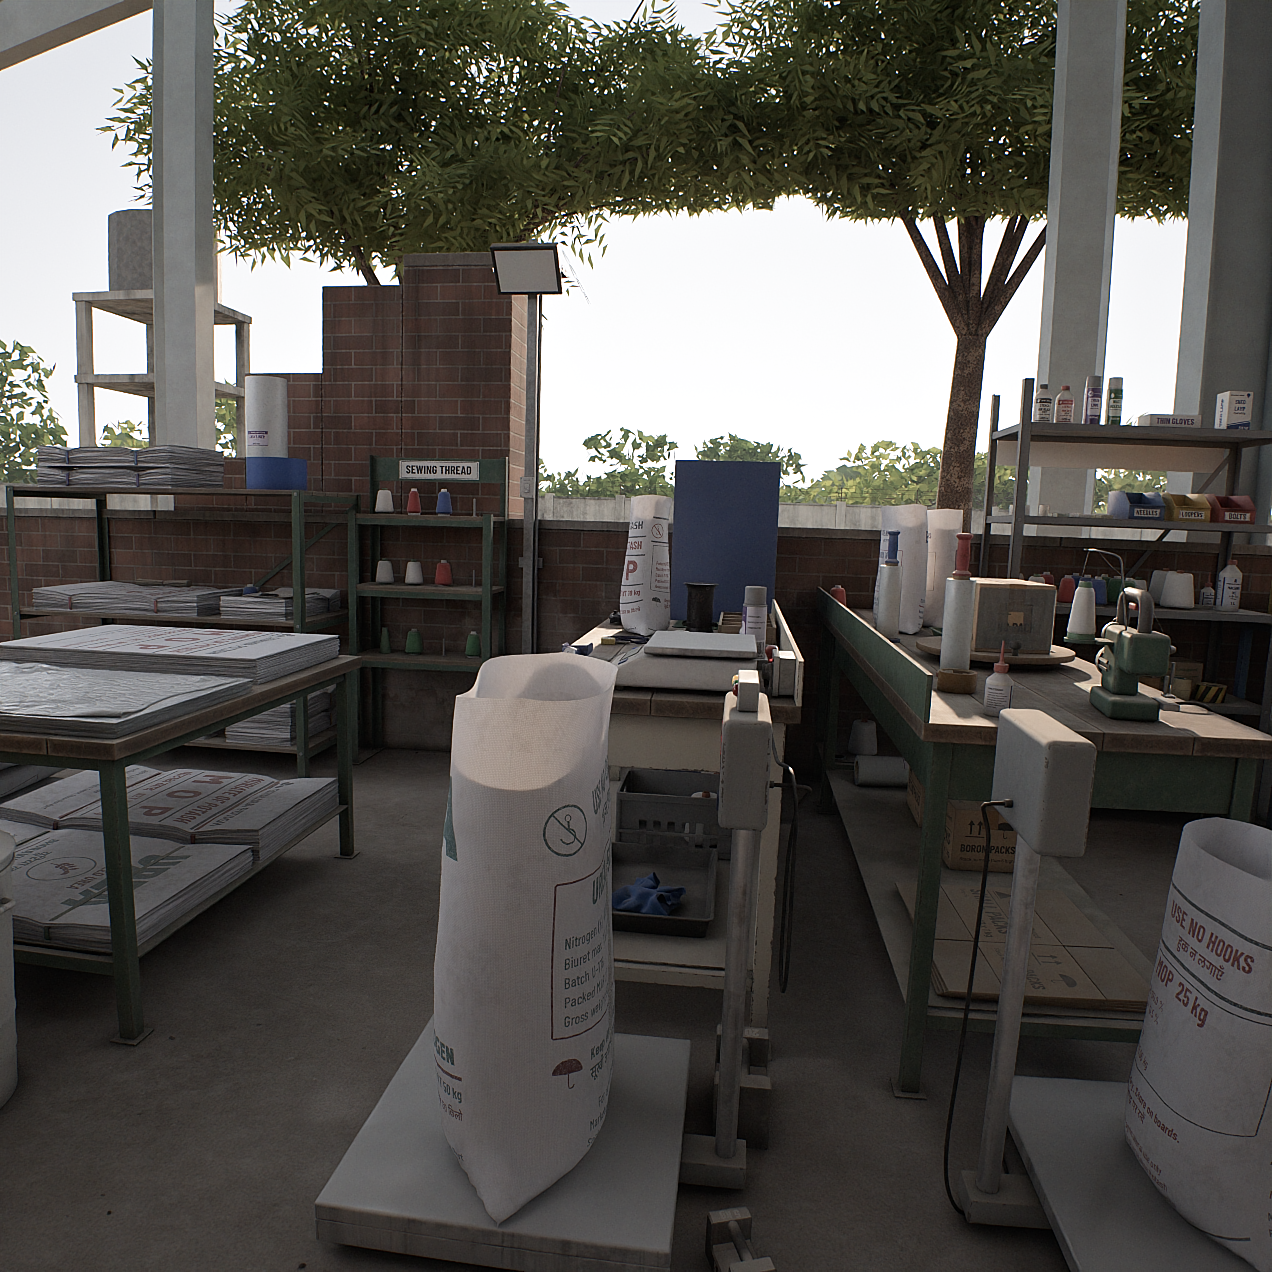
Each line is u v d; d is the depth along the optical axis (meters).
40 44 7.570
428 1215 1.403
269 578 4.668
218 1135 1.715
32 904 2.126
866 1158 1.716
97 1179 1.572
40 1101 1.777
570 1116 1.483
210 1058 1.965
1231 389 4.421
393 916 2.731
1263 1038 1.294
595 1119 1.535
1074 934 2.223
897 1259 1.465
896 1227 1.537
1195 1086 1.375
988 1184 1.528
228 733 4.153
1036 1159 1.562
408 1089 1.726
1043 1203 1.481
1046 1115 1.686
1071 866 3.289
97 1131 1.701
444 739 4.673
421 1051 1.855
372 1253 1.447
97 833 2.623
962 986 1.958
